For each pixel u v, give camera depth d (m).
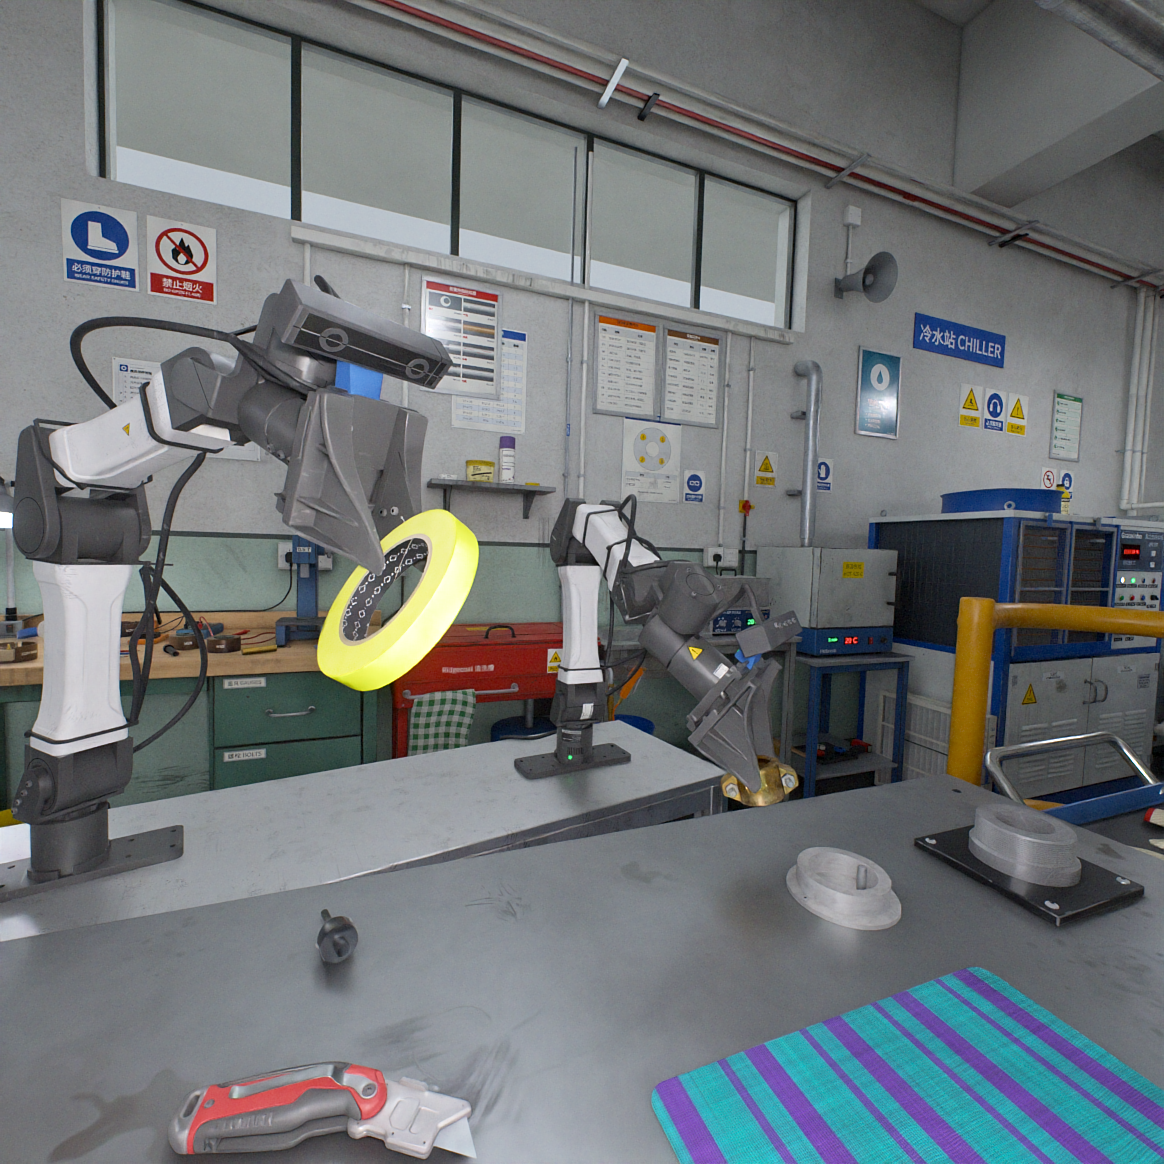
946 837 0.619
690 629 0.594
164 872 0.599
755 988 0.408
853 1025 0.376
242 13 1.965
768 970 0.426
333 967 0.416
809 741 2.393
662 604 0.606
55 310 1.761
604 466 2.488
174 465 1.900
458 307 2.208
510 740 1.041
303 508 0.379
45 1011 0.370
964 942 0.463
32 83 1.708
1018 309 3.452
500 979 0.409
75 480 0.523
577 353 2.409
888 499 3.143
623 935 0.460
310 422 0.357
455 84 2.241
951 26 3.100
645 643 0.638
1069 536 2.440
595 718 0.914
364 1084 0.305
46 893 0.558
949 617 2.588
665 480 2.601
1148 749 2.779
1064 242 3.322
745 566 2.806
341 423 0.361
